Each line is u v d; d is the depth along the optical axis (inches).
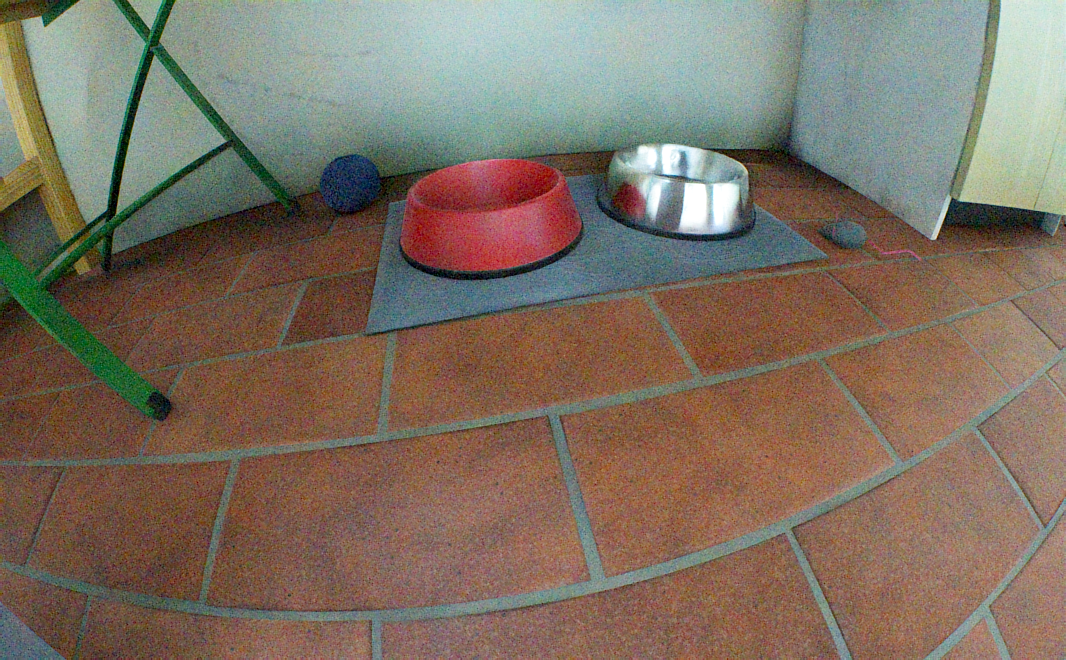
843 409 8.73
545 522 7.56
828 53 18.97
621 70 22.06
